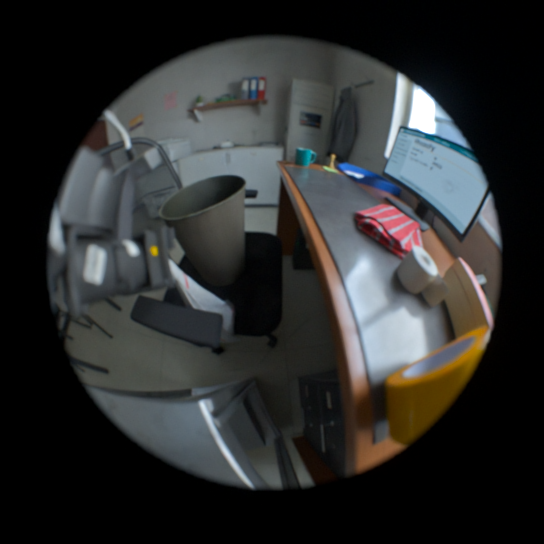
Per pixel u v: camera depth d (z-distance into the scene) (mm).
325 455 142
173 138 1231
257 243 624
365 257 205
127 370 443
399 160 368
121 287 83
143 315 211
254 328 402
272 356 732
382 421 52
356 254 208
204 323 227
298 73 689
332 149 1038
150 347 628
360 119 666
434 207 263
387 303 151
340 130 829
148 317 211
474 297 66
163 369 558
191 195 371
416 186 324
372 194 471
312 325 871
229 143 1253
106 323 597
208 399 95
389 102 306
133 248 102
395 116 352
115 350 495
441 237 354
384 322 134
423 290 157
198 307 276
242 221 372
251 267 536
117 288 77
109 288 66
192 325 221
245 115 1217
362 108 570
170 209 297
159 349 640
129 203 97
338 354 130
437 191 232
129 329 656
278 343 788
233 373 642
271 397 561
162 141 968
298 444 290
